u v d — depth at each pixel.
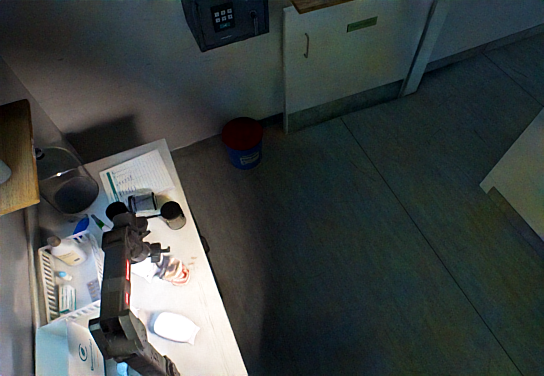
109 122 2.209
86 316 1.210
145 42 1.907
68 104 2.006
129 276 0.880
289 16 1.960
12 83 1.692
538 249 2.235
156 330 1.123
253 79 2.406
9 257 1.151
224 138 2.438
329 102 2.653
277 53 2.317
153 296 1.240
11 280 1.117
